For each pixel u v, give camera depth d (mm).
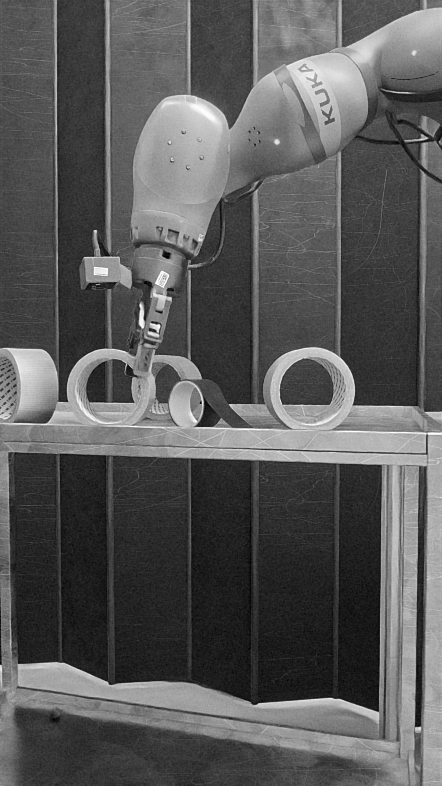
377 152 1609
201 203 794
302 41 1652
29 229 1891
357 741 1121
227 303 1715
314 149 829
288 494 1690
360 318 1651
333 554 1713
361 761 1083
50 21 1878
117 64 1750
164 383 1799
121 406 1219
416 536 1071
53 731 1176
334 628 1716
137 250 807
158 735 1164
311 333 1683
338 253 1679
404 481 1073
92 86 1785
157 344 783
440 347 1560
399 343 1588
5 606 1288
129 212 1769
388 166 1592
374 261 1623
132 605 1808
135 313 831
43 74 1881
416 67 820
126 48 1752
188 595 1824
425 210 1536
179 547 1821
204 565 1791
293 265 1670
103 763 1078
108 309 1764
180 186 776
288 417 767
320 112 802
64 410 1251
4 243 1883
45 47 1879
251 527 1681
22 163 1882
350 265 1665
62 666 1945
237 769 1062
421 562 1567
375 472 1638
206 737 1158
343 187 1670
